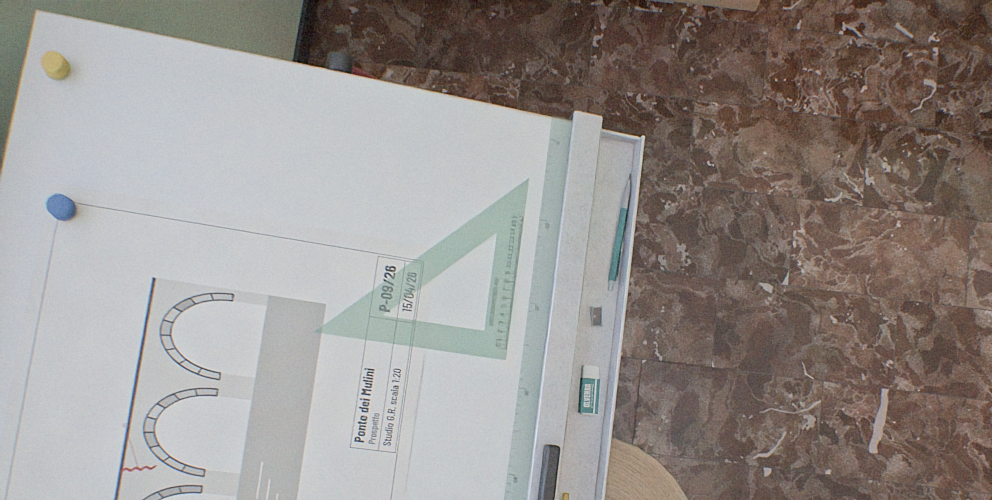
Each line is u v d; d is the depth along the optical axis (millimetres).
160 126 930
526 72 1959
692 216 1916
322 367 952
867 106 1947
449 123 1014
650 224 1914
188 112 939
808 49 1964
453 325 994
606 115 1946
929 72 1957
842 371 1872
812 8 1977
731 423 1859
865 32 1969
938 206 1918
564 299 1019
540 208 1033
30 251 886
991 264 1901
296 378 943
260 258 945
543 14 1976
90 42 919
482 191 1017
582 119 1045
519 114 1037
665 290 1896
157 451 900
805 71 1958
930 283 1896
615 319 1062
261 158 955
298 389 943
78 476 879
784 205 1919
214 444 916
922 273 1899
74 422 882
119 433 892
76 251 897
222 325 928
